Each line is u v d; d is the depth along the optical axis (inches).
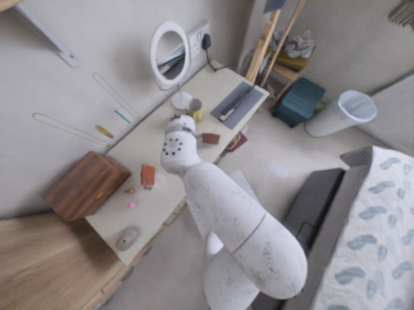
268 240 4.79
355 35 39.29
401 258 21.20
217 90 25.83
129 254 17.03
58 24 9.96
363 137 56.62
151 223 18.21
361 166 33.34
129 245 16.21
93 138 18.35
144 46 15.97
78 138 16.67
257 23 35.65
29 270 13.25
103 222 18.13
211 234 14.52
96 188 15.81
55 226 18.46
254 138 55.40
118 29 12.98
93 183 15.99
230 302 6.40
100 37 12.31
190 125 11.11
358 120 40.03
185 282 39.65
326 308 20.00
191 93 25.47
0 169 12.59
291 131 56.83
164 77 17.12
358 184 31.15
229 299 6.44
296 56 40.12
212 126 23.26
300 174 50.90
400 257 21.21
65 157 16.89
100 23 11.72
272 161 52.34
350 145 55.28
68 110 13.94
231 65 39.46
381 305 19.18
